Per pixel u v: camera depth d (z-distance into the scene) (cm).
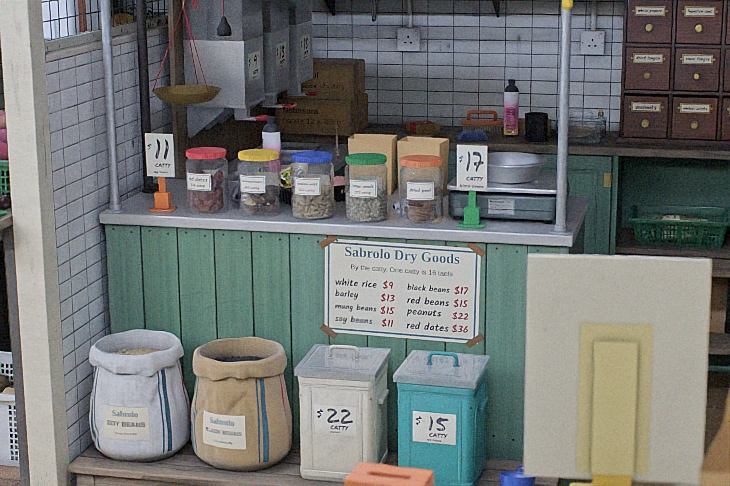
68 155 373.0
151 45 424.7
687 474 68.0
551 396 68.2
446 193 410.9
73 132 375.2
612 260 66.5
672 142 504.0
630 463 67.9
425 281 374.6
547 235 363.1
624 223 541.4
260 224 380.7
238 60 435.1
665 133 504.0
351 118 527.5
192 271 389.7
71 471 376.7
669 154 495.9
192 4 434.9
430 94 550.1
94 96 387.0
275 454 371.4
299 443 391.0
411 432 357.0
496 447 380.9
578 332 67.4
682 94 500.0
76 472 376.4
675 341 66.8
